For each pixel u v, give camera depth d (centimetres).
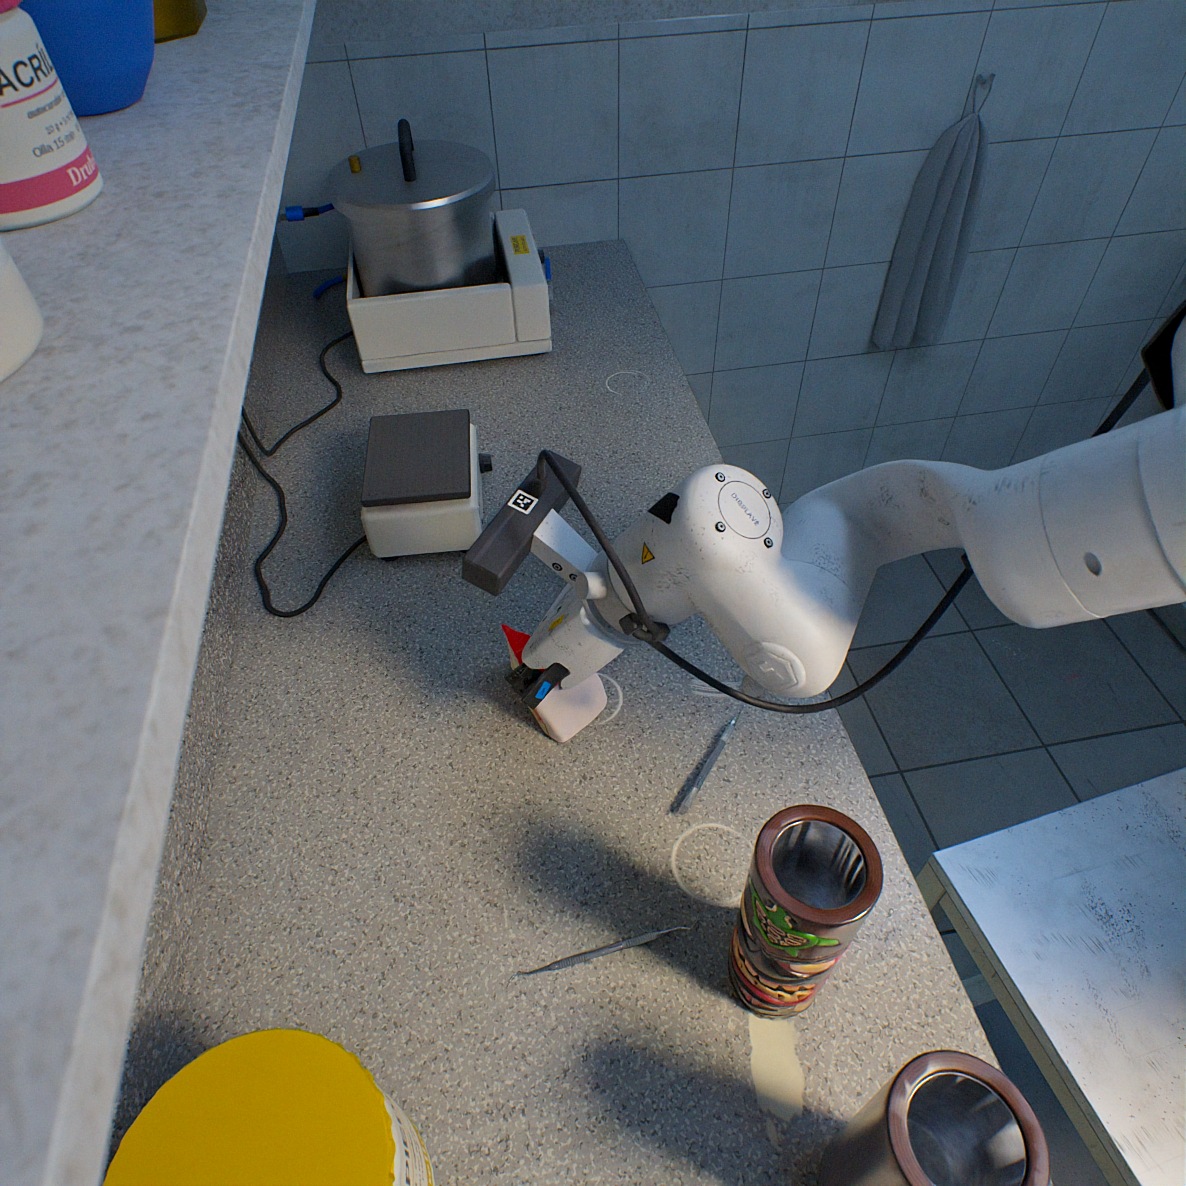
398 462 89.2
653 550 51.1
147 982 57.1
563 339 123.3
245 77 50.6
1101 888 73.2
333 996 61.9
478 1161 54.8
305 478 102.7
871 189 147.2
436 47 119.8
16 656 20.3
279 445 106.7
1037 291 169.6
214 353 29.5
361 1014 61.0
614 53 124.4
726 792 72.6
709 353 166.4
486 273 115.9
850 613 50.4
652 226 145.0
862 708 185.1
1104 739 178.4
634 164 136.8
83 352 29.7
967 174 144.2
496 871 68.2
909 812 167.9
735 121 134.7
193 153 42.4
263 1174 41.8
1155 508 34.0
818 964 50.8
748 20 124.4
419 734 77.2
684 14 123.0
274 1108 43.8
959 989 61.3
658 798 72.3
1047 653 194.3
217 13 60.9
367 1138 42.8
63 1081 14.1
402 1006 61.3
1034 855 75.4
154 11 54.7
